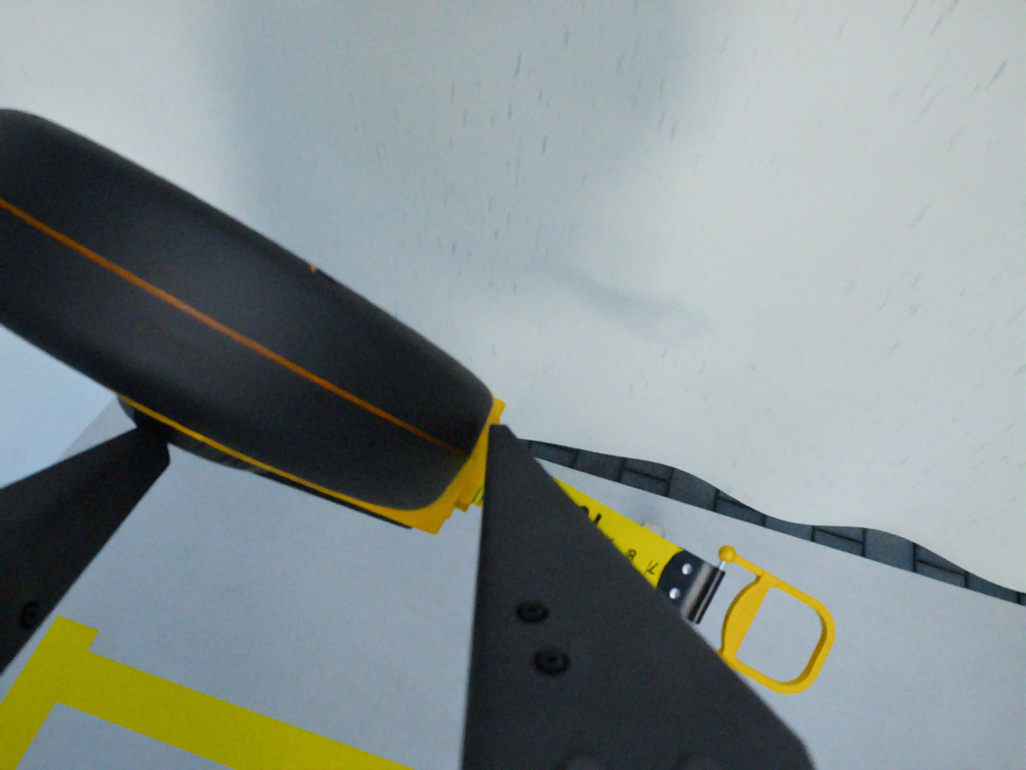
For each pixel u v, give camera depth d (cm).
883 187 27.0
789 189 28.4
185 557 45.1
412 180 33.4
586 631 8.2
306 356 10.7
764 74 24.4
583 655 7.8
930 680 42.8
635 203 30.5
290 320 10.6
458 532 46.8
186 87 33.4
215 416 10.4
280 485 48.2
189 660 41.6
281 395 10.7
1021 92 22.3
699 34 23.7
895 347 32.4
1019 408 33.9
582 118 27.7
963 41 22.0
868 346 33.2
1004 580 45.7
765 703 7.2
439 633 43.2
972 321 29.6
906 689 42.5
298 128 33.1
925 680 42.8
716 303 35.1
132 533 45.8
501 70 26.9
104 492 12.6
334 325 10.9
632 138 27.8
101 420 50.3
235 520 46.6
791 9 22.4
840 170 27.1
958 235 26.9
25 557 10.5
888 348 32.7
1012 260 26.7
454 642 42.9
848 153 26.4
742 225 30.5
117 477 13.0
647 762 6.5
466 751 6.8
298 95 31.4
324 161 34.3
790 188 28.4
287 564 45.1
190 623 42.8
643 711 7.0
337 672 41.6
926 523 45.6
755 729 6.8
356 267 40.3
